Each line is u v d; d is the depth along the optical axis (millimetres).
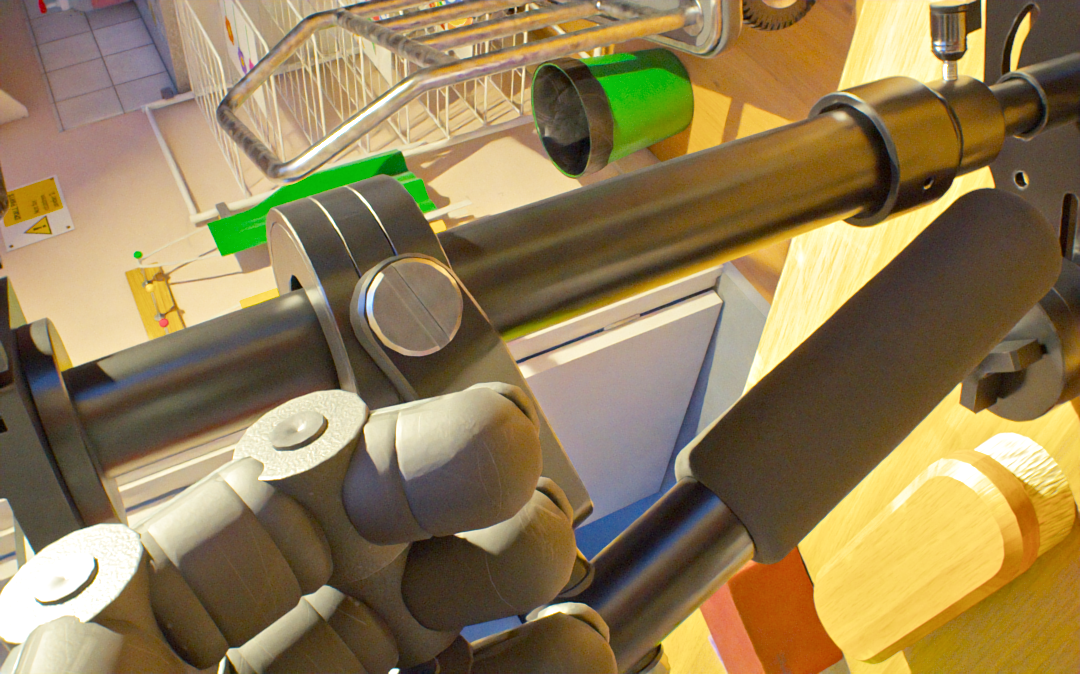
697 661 768
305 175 1367
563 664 120
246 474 100
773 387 238
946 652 482
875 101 249
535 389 2144
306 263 188
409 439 100
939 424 434
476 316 182
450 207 2082
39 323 184
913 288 243
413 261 176
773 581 568
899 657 520
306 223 192
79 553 95
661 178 230
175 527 96
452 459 99
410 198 197
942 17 258
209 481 101
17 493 162
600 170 2296
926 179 253
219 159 2257
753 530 226
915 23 367
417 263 177
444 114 2404
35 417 167
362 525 102
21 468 161
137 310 1944
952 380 242
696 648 761
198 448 1808
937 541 395
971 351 242
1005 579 370
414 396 178
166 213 2130
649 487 2866
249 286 2002
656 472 2809
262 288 2000
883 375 233
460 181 2244
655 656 229
